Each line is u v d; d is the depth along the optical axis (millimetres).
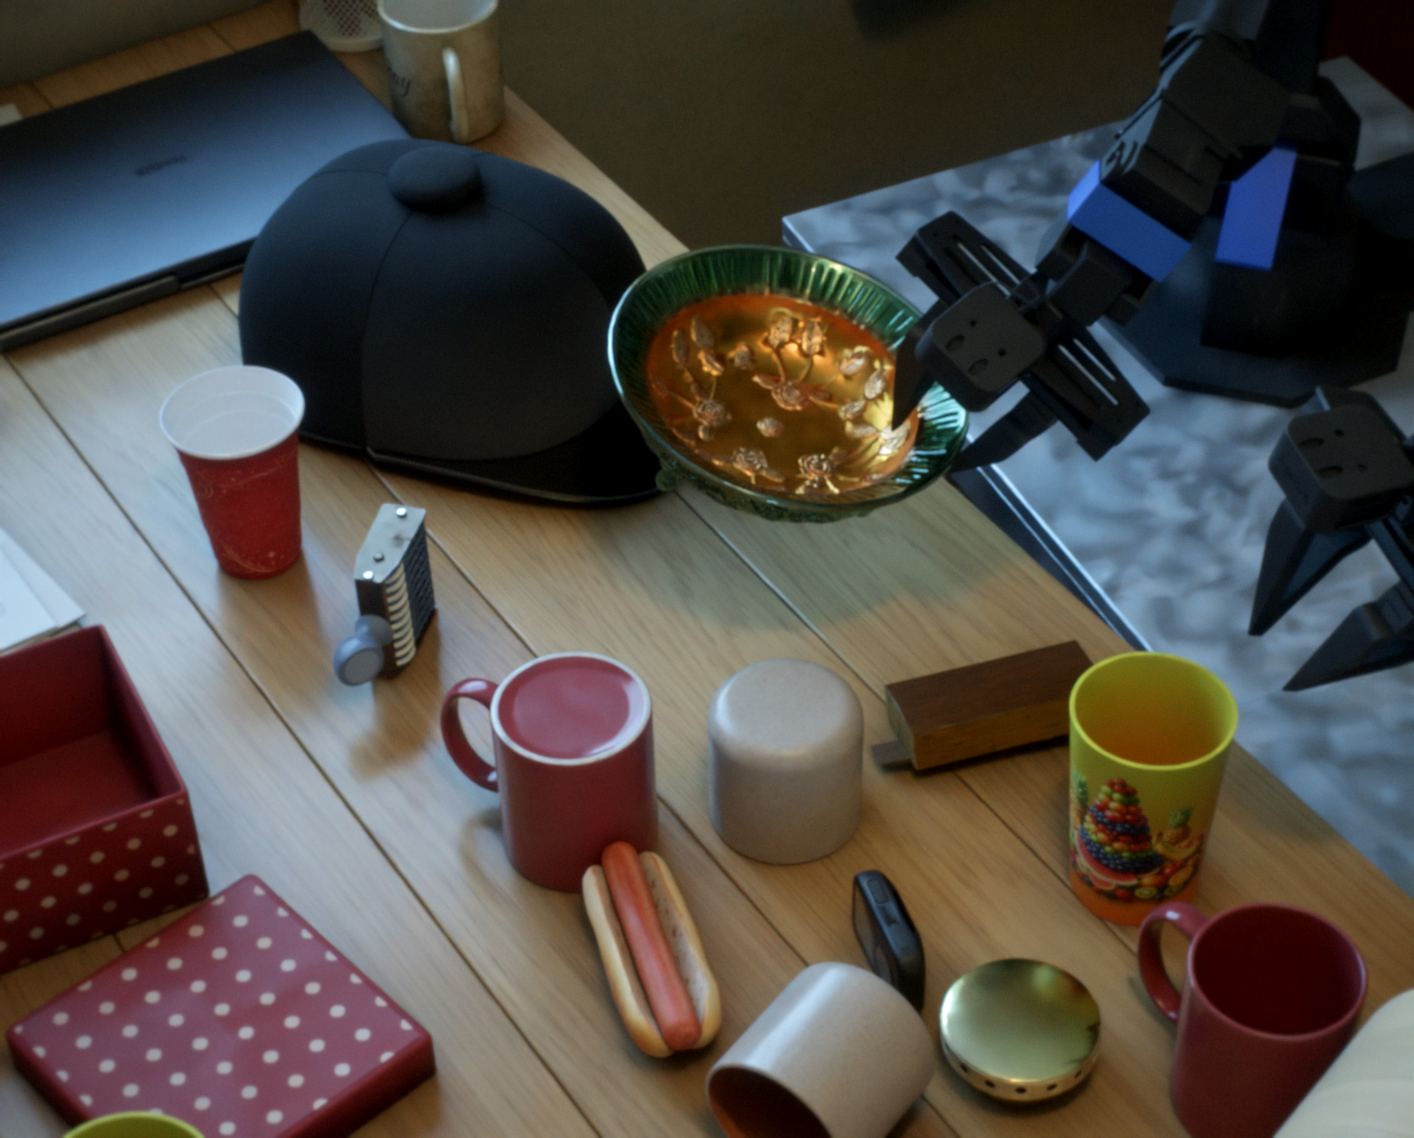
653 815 1436
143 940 1380
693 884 1438
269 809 1481
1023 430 1447
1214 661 1652
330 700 1541
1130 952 1400
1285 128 1779
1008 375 1348
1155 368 1845
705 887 1436
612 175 2388
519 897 1433
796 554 1624
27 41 1997
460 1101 1338
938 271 1451
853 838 1459
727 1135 1304
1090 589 1710
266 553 1598
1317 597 1691
